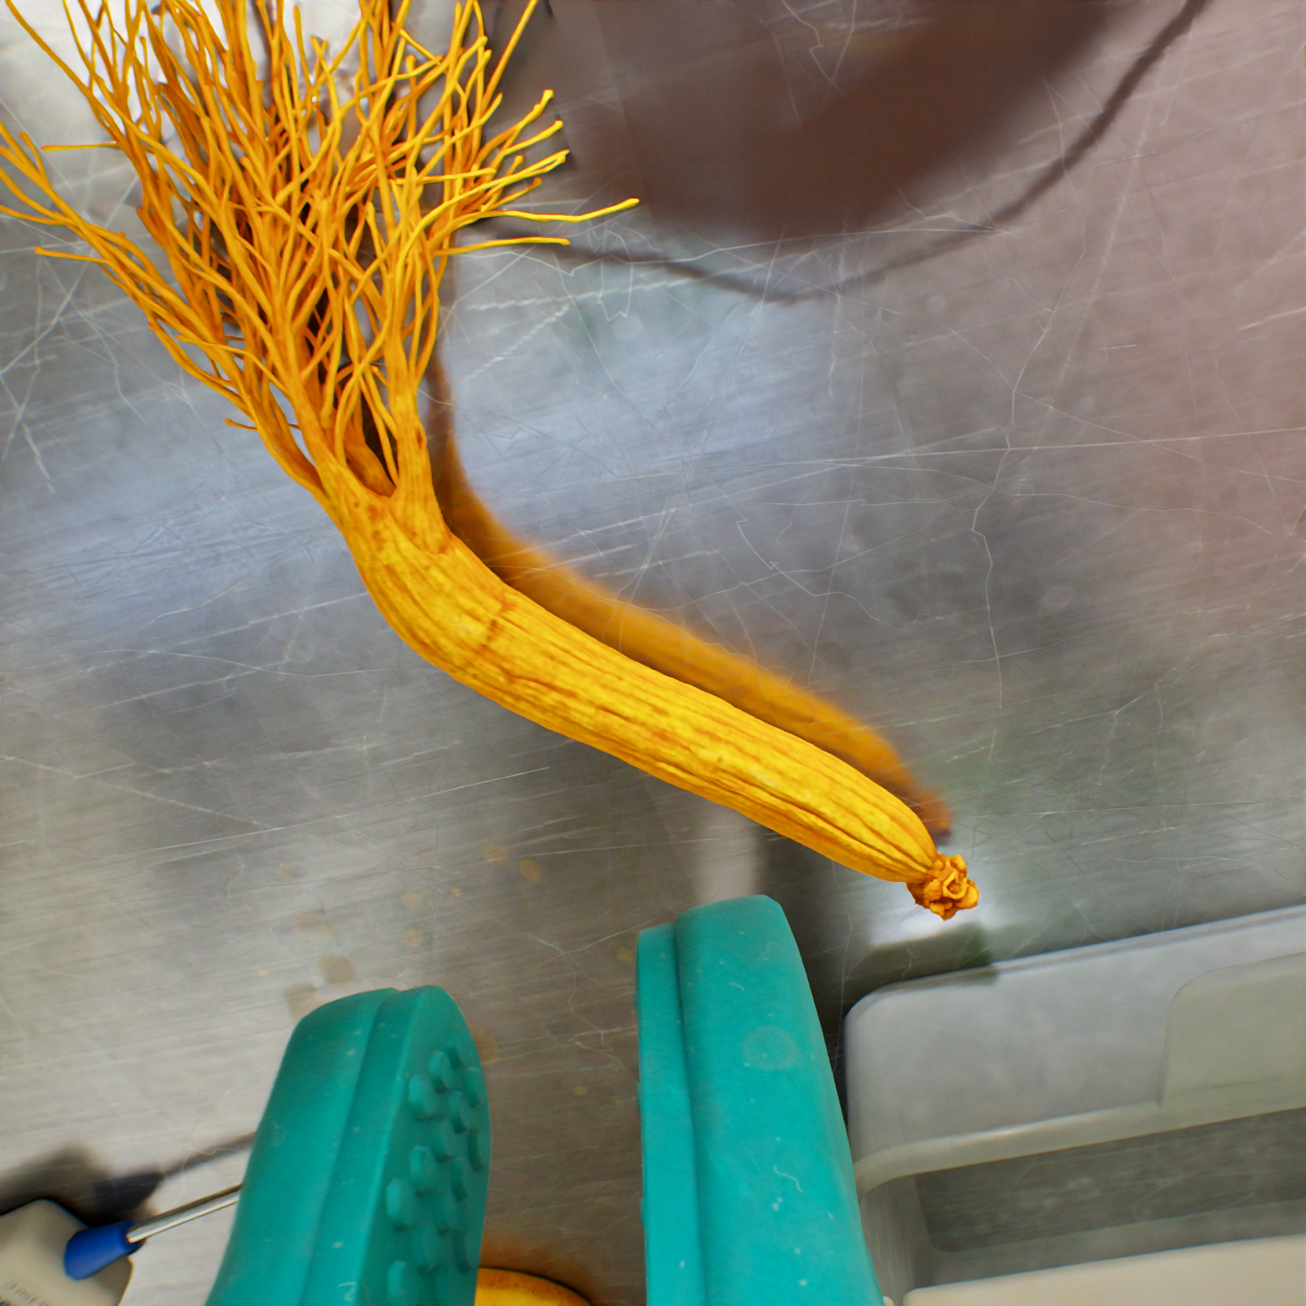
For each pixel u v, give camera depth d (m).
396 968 0.231
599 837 0.213
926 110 0.147
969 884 0.202
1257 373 0.165
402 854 0.215
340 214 0.149
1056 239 0.156
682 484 0.175
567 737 0.201
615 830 0.212
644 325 0.163
